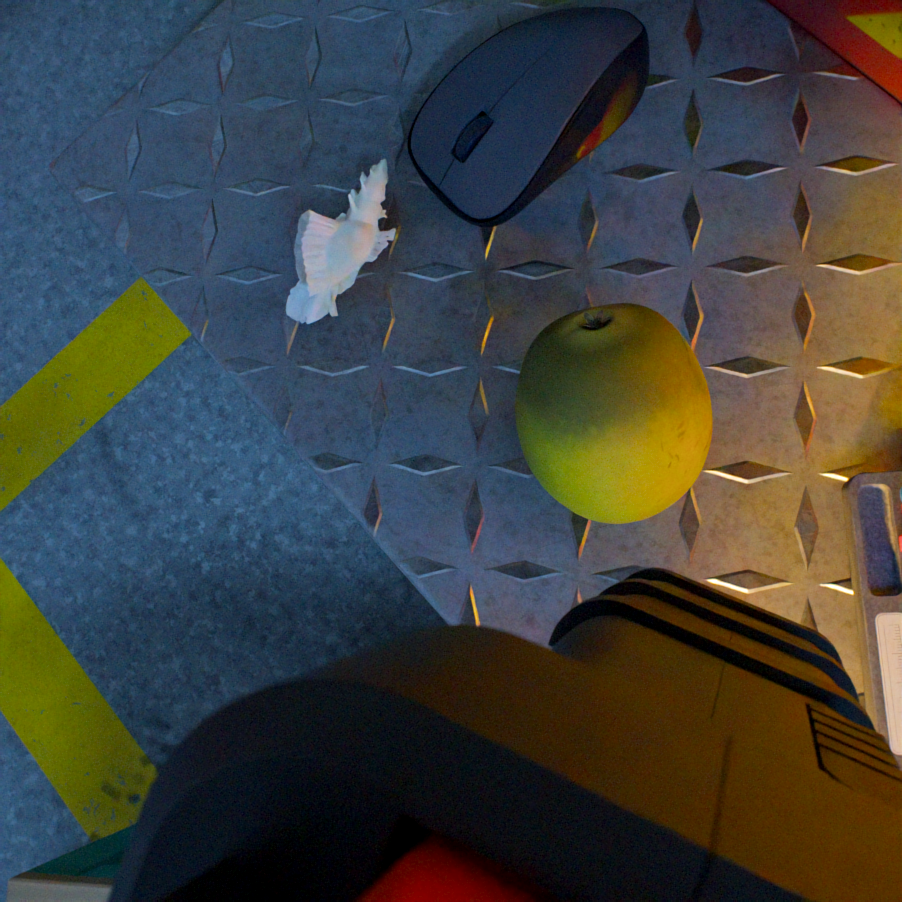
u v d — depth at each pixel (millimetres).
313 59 419
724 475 353
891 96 371
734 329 362
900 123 365
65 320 1062
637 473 294
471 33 406
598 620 89
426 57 408
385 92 409
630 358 281
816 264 361
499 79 359
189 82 428
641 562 352
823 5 362
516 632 356
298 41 422
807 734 70
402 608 932
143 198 421
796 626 125
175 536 990
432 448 375
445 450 374
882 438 345
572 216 383
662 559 351
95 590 995
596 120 369
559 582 357
